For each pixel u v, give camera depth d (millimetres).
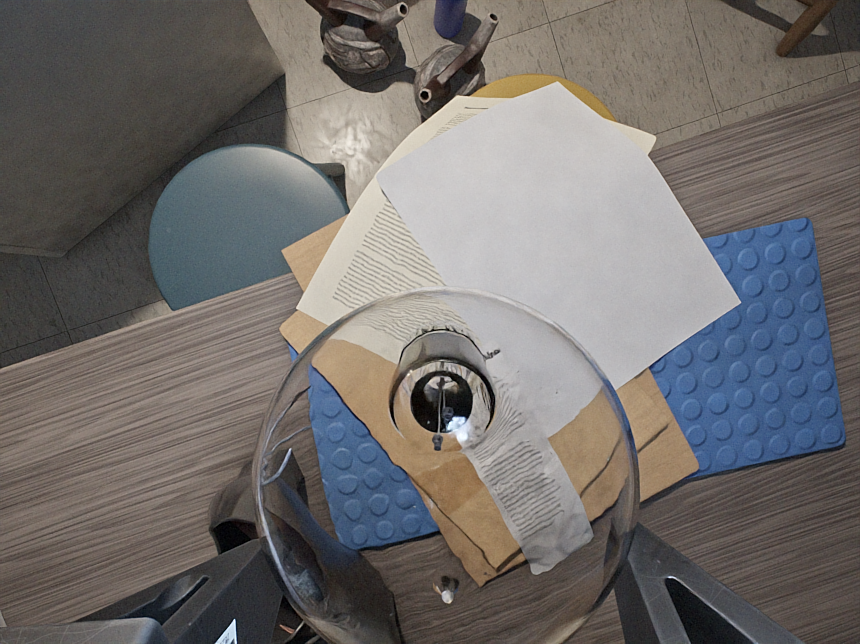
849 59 1241
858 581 526
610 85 1218
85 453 483
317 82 1187
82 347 477
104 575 491
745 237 495
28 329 1191
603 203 487
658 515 512
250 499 394
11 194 890
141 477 487
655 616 99
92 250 1187
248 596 112
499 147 489
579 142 497
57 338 1195
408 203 478
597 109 774
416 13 1188
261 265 768
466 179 480
